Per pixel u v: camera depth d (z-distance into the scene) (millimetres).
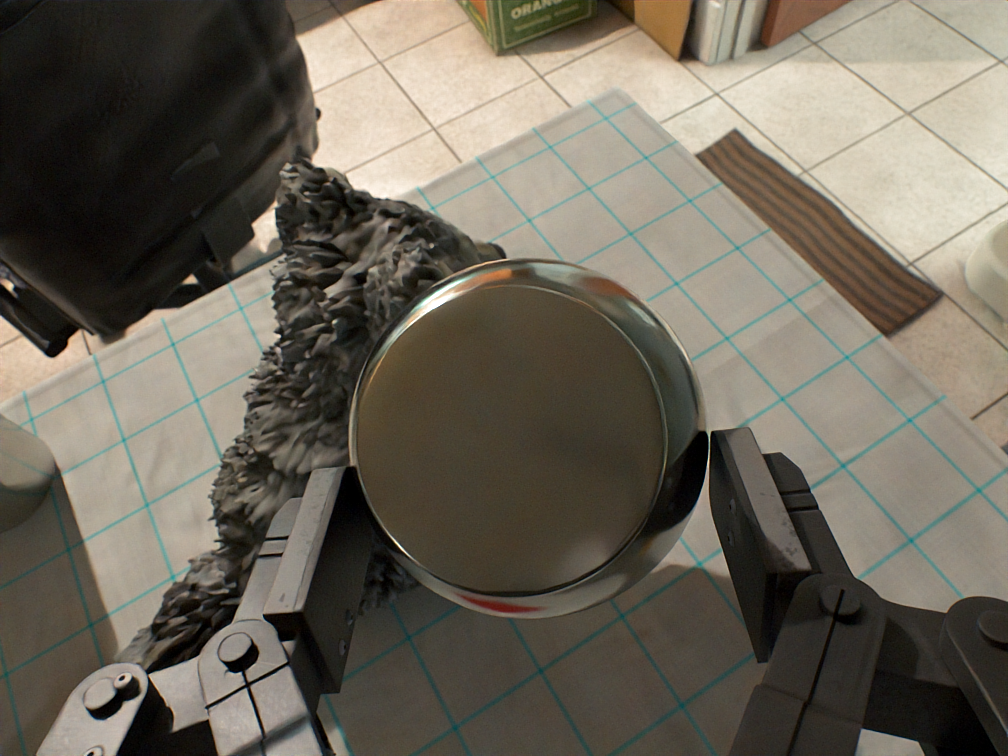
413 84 1859
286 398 346
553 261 140
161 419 494
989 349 1359
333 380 317
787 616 98
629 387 98
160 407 499
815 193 1559
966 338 1375
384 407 101
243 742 93
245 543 365
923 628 99
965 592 395
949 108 1658
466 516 99
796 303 492
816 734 79
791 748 78
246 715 96
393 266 281
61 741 97
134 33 736
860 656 92
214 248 1033
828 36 1810
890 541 411
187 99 849
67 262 838
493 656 402
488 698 392
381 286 287
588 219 543
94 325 967
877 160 1602
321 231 311
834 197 1566
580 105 602
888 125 1651
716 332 487
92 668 418
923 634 98
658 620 403
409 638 411
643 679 389
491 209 556
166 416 495
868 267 1463
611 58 1838
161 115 834
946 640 93
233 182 975
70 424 499
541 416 99
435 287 140
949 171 1569
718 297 500
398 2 2031
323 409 331
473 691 394
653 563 134
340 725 392
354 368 306
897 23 1809
